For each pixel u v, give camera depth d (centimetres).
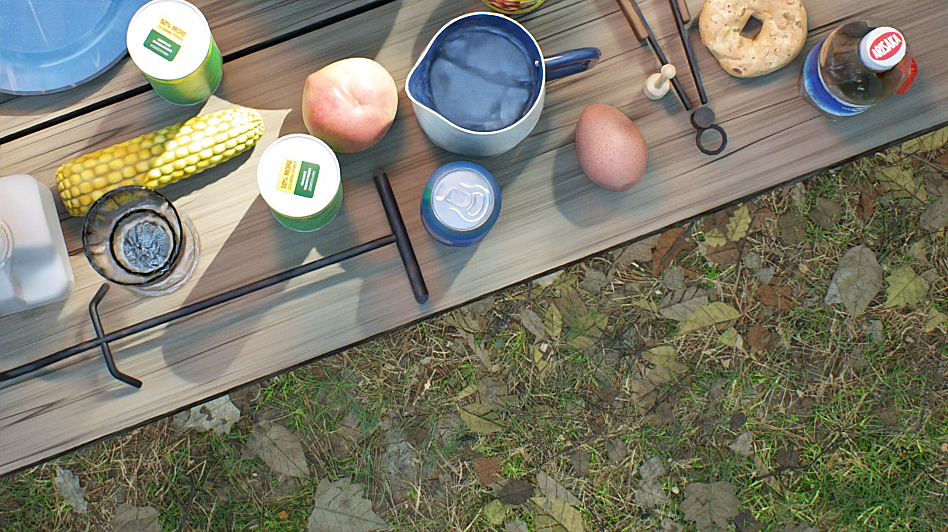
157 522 287.1
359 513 287.4
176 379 211.7
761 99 214.8
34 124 214.0
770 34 212.7
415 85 200.2
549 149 214.1
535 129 214.3
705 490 288.0
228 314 212.3
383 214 213.4
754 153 214.3
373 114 207.3
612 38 215.2
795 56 213.0
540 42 215.1
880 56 193.0
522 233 213.3
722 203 213.8
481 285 212.8
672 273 290.9
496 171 213.9
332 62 214.8
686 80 214.9
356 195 213.5
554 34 215.2
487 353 289.4
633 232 213.4
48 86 212.2
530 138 214.2
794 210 291.7
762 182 214.0
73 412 211.3
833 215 291.7
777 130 214.5
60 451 210.9
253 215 213.3
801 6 213.6
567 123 214.4
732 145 214.3
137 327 208.8
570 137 214.3
